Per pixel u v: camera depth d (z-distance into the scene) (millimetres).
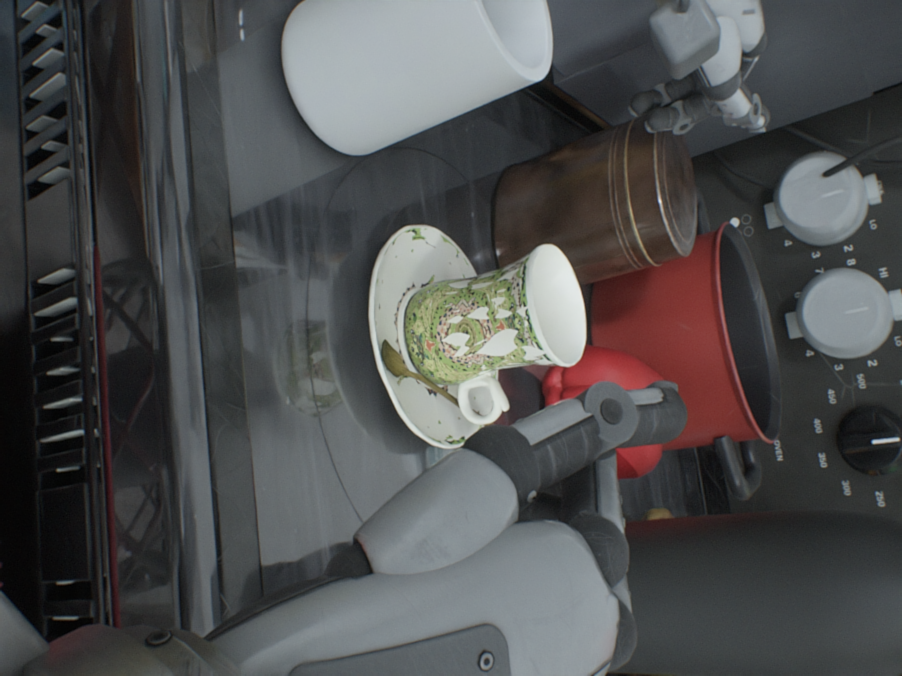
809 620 324
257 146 317
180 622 249
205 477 263
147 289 266
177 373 263
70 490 293
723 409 527
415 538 140
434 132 438
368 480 335
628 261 434
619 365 447
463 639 131
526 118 548
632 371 448
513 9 340
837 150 653
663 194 413
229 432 274
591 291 588
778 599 332
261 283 305
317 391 319
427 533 141
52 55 324
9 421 322
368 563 141
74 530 290
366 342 352
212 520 262
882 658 317
